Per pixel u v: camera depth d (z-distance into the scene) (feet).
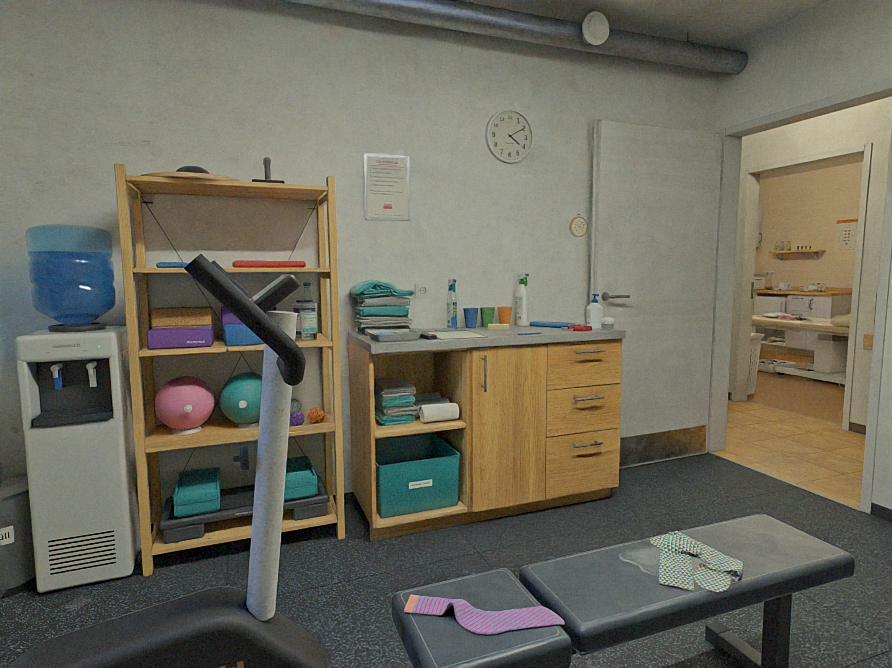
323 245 8.530
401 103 8.910
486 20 8.585
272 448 3.293
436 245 9.374
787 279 26.281
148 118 7.659
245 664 3.239
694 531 5.170
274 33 8.127
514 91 9.608
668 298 10.800
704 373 11.391
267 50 8.116
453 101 9.224
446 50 9.092
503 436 8.355
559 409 8.676
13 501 6.722
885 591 6.758
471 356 8.076
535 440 8.572
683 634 5.947
